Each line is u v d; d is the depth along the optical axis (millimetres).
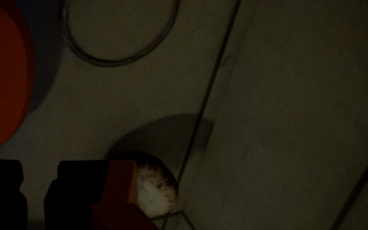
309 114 264
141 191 290
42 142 272
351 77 241
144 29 260
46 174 287
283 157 283
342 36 242
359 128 241
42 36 234
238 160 315
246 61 298
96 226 92
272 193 294
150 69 278
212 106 321
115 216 88
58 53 244
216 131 330
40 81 248
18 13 206
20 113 232
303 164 272
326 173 260
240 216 321
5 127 233
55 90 256
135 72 274
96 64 256
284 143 281
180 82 295
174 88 295
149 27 260
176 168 341
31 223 305
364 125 238
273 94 284
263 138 295
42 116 262
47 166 284
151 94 289
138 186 288
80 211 93
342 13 241
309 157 268
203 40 284
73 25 239
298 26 263
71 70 253
